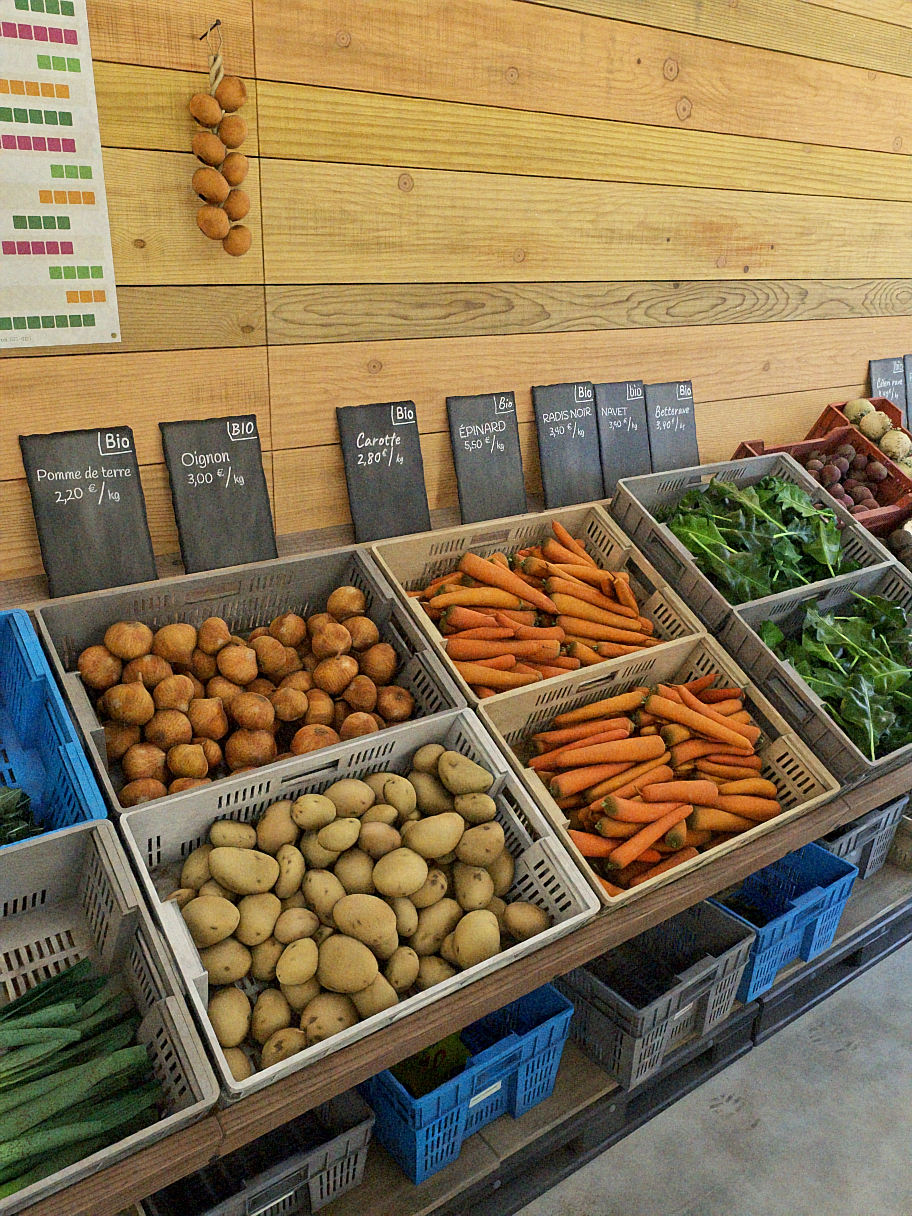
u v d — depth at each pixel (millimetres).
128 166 1684
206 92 1720
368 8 1843
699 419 2751
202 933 1334
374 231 1990
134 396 1809
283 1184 1718
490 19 1998
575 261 2319
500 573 1950
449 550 2009
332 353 2019
